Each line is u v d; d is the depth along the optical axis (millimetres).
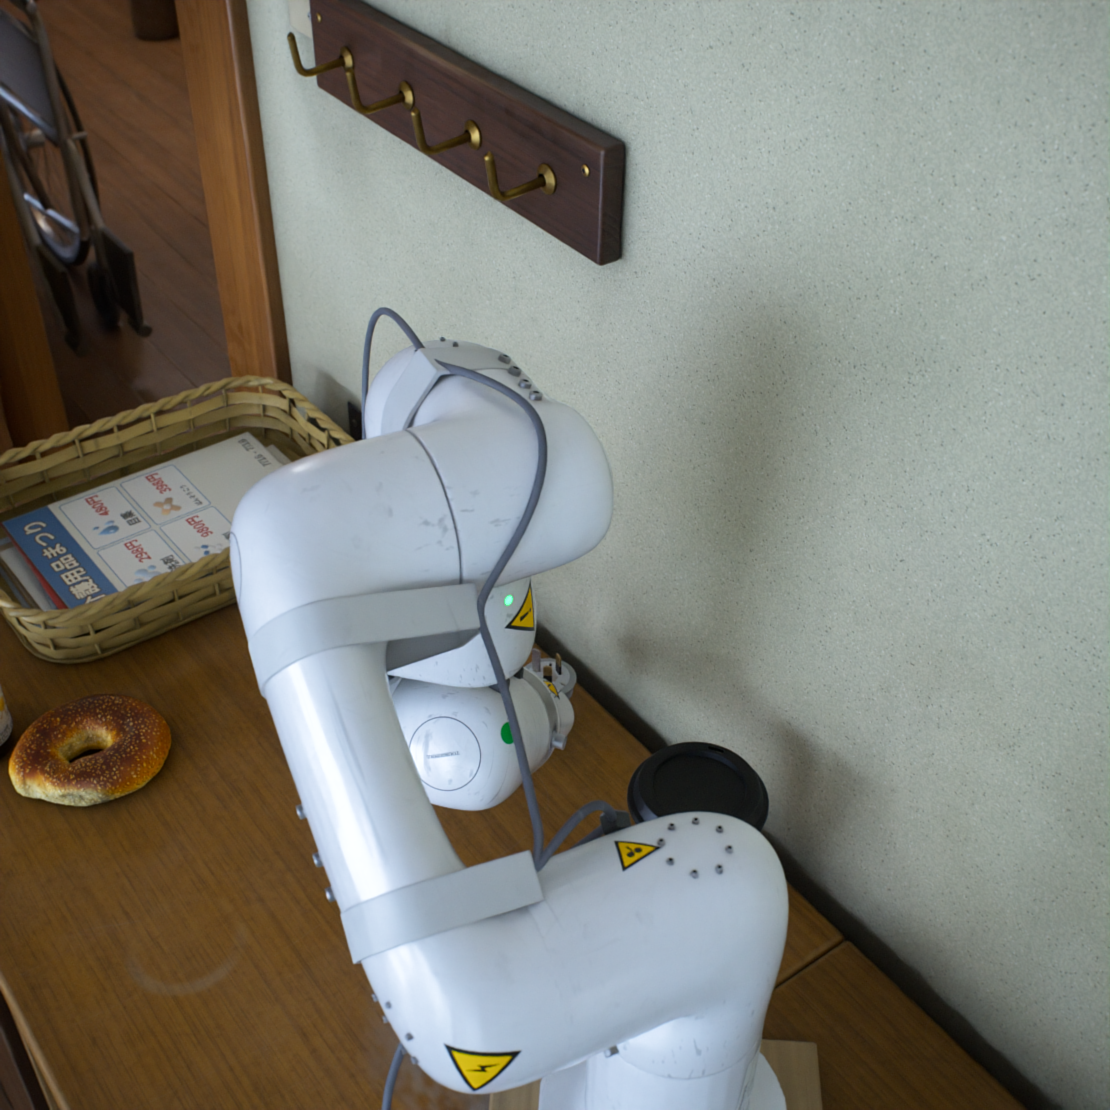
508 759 812
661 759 866
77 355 2923
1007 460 675
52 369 2606
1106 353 607
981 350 663
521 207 907
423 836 551
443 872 549
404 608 589
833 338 742
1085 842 727
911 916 876
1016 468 672
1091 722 693
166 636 1115
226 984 871
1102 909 736
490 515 607
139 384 3075
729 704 957
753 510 854
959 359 676
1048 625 693
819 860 938
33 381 2596
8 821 968
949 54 616
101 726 1004
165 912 912
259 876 936
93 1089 816
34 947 889
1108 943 741
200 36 1223
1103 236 587
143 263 3506
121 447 1251
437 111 947
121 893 923
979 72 607
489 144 910
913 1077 831
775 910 587
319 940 898
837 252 716
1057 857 749
